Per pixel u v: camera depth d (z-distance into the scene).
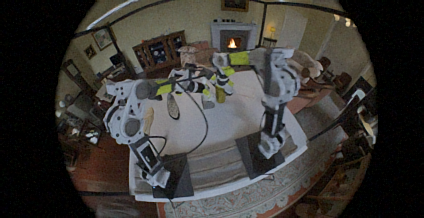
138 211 0.628
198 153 0.450
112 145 1.223
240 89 0.779
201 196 0.341
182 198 0.329
